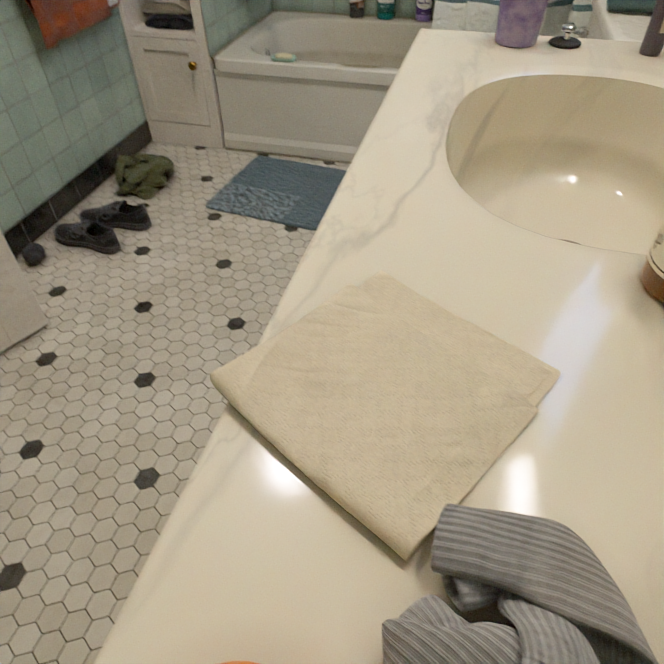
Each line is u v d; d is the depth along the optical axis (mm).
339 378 315
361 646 217
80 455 1258
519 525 224
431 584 234
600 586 202
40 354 1499
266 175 2228
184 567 241
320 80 2109
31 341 1537
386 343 335
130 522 1137
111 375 1439
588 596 199
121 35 2157
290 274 1750
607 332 347
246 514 259
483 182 756
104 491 1190
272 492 267
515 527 223
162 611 227
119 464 1241
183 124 2395
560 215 724
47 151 1884
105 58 2090
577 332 347
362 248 418
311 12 2637
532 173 775
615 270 394
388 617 225
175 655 215
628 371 322
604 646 204
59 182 1966
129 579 1051
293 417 291
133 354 1495
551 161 771
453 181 500
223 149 2420
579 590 201
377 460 274
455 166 688
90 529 1126
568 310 363
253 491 268
